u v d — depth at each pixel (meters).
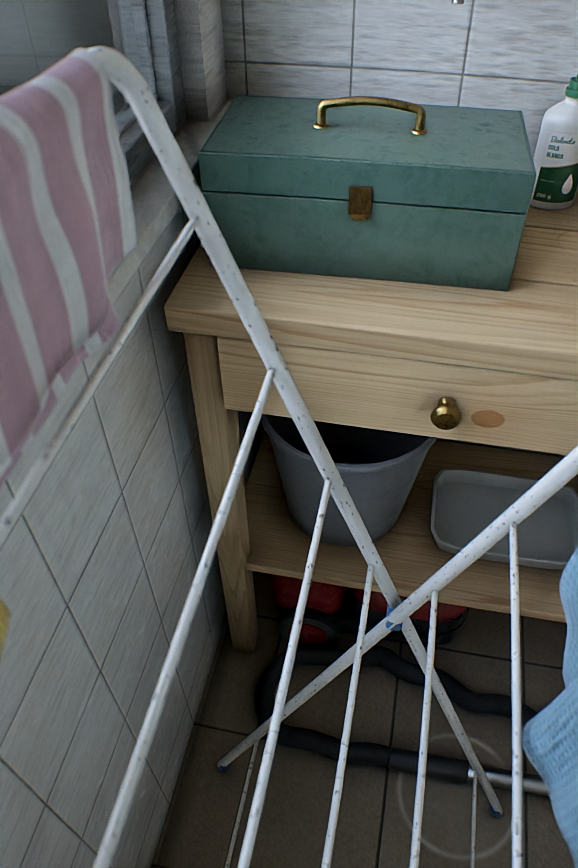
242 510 1.053
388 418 0.799
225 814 1.149
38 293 0.303
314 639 1.330
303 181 0.700
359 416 0.806
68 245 0.316
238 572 1.146
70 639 0.676
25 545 0.564
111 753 0.837
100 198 0.353
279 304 0.739
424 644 1.371
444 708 0.862
